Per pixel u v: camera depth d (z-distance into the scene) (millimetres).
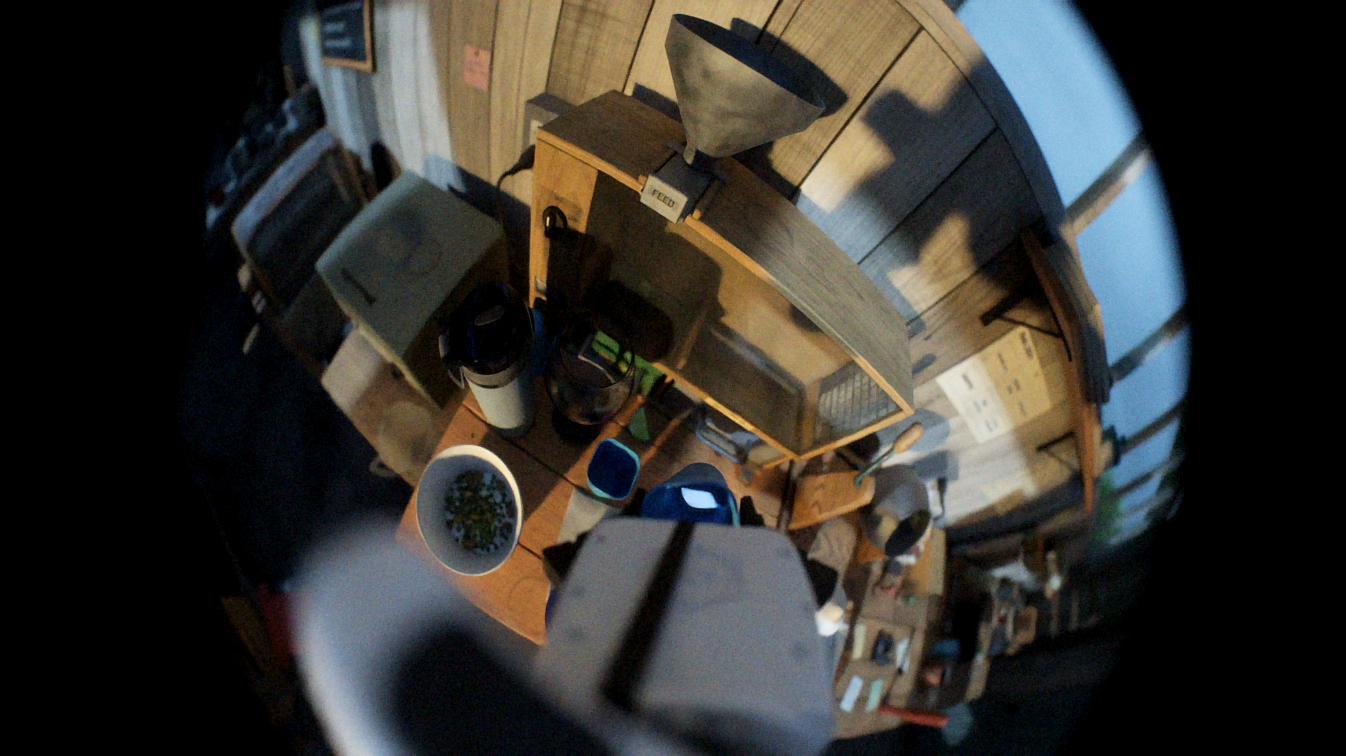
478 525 372
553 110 361
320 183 470
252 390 558
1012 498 576
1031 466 462
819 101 211
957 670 724
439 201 481
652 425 549
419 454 545
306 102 335
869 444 714
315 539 627
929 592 662
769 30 235
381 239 403
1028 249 211
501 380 273
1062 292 153
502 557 331
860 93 246
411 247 429
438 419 590
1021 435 432
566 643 73
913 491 409
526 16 271
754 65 241
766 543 131
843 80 245
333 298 538
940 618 770
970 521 765
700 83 176
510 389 298
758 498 578
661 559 109
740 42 224
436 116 441
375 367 547
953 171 248
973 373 422
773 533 139
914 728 1268
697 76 172
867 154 297
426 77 361
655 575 98
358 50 260
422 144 511
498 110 415
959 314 371
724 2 224
